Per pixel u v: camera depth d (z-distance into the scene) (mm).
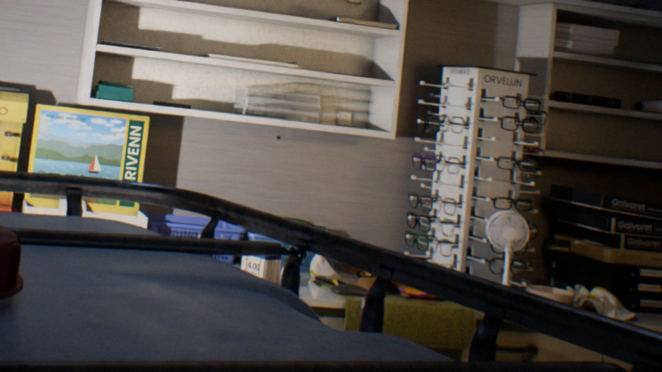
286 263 1182
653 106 3413
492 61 3473
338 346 744
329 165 3333
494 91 3078
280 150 3304
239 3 3303
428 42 3431
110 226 1244
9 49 3153
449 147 3143
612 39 3371
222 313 837
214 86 3268
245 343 719
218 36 3281
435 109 3331
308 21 3145
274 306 941
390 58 3245
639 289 3048
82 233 1074
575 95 3354
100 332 701
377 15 3395
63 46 3186
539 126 3288
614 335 777
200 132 3255
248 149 3283
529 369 697
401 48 3197
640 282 3051
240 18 3231
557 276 3074
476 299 920
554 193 3289
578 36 3352
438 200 3025
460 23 3459
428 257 3155
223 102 3270
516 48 3490
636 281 3048
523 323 866
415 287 998
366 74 3373
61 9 3193
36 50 3169
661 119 3366
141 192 1480
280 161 3301
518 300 869
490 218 2907
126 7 3228
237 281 989
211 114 3063
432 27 3437
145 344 683
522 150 3126
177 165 3233
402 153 3386
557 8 3315
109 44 3038
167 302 836
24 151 3141
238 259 3159
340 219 3329
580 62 3406
